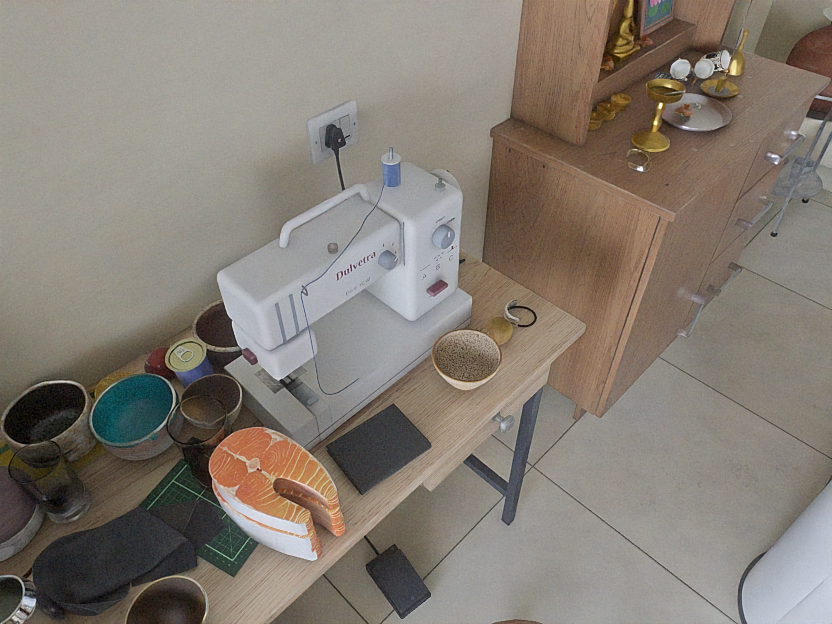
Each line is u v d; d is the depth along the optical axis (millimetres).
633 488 1712
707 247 1668
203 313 1036
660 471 1747
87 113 815
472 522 1650
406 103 1241
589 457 1781
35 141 787
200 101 921
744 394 1927
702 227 1520
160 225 978
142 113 868
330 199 861
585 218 1441
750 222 1747
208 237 1057
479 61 1338
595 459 1776
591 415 1880
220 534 848
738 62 1648
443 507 1680
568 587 1531
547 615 1486
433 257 957
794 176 2377
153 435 871
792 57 2151
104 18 773
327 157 1148
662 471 1747
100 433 904
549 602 1507
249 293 779
